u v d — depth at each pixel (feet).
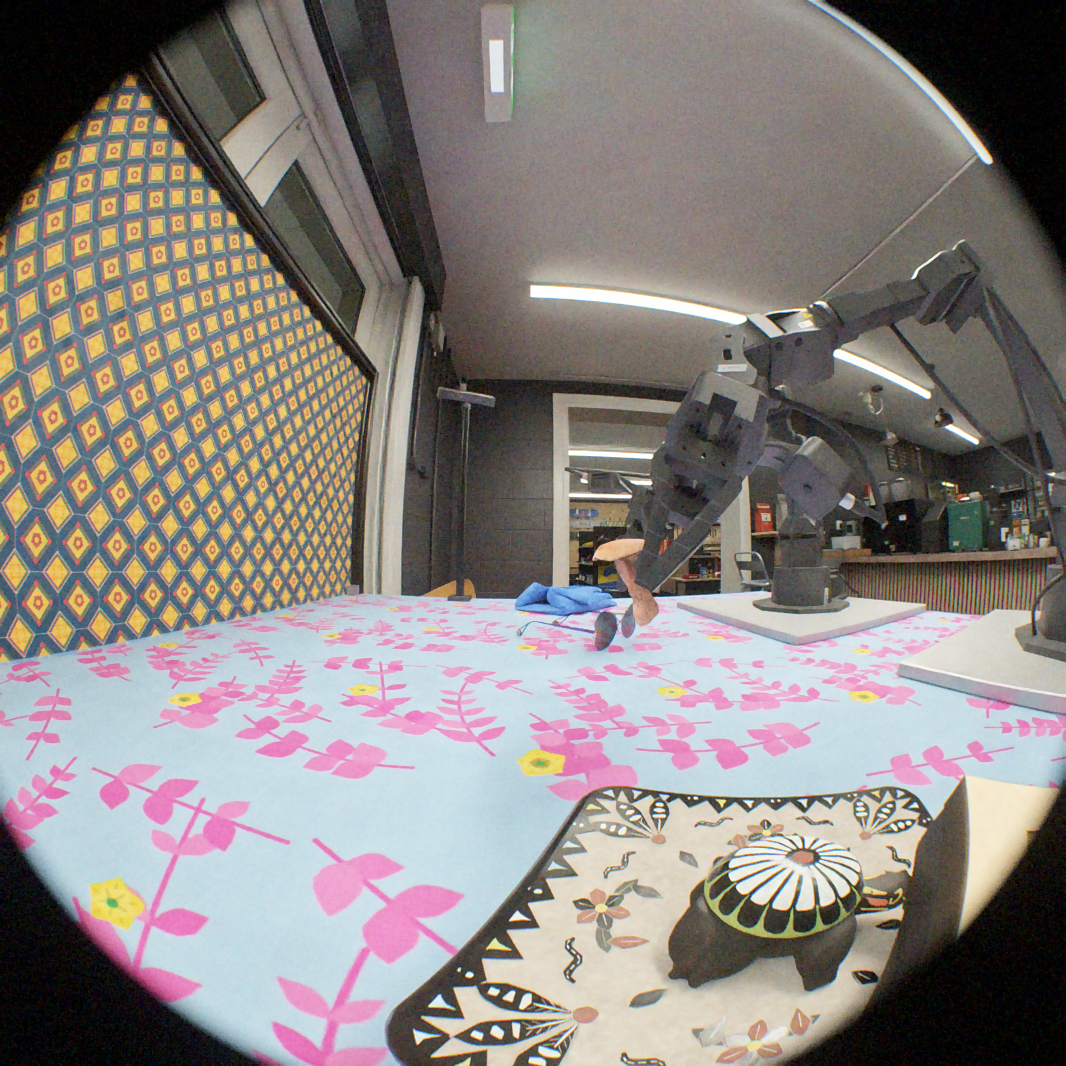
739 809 0.192
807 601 1.796
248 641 1.252
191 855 0.194
